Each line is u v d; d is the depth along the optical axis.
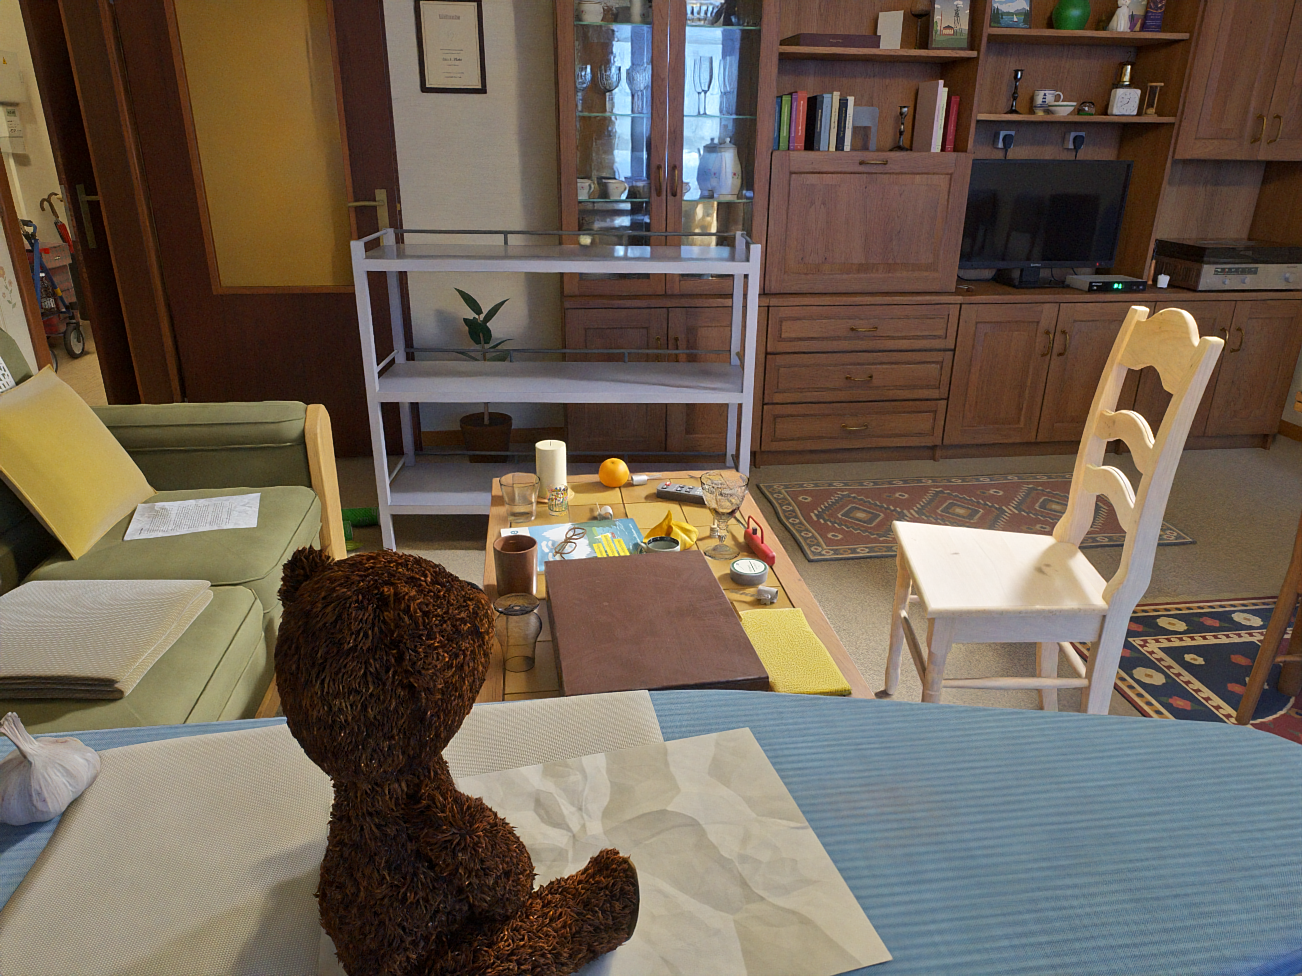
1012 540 2.024
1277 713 2.184
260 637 1.856
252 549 2.006
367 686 0.363
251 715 1.849
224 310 3.506
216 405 2.389
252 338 3.561
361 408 3.735
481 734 0.658
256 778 0.611
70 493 1.951
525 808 0.586
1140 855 0.556
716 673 1.265
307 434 2.387
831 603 2.685
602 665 1.280
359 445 3.790
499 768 0.623
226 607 1.771
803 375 3.627
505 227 3.703
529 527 1.882
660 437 3.638
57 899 0.513
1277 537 3.176
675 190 3.333
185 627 1.650
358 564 0.385
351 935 0.426
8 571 1.956
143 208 3.345
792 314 3.527
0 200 2.442
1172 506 3.434
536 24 3.448
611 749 0.644
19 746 0.554
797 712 0.689
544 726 0.668
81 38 3.114
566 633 1.361
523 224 3.709
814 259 3.541
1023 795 0.605
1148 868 0.546
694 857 0.548
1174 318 1.693
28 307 2.550
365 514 3.133
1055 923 0.507
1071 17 3.466
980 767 0.632
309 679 0.363
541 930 0.442
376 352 3.663
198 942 0.487
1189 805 0.598
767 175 3.398
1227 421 3.976
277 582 1.972
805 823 0.576
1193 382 1.573
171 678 1.537
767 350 3.566
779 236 3.488
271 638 2.003
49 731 1.396
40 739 0.578
